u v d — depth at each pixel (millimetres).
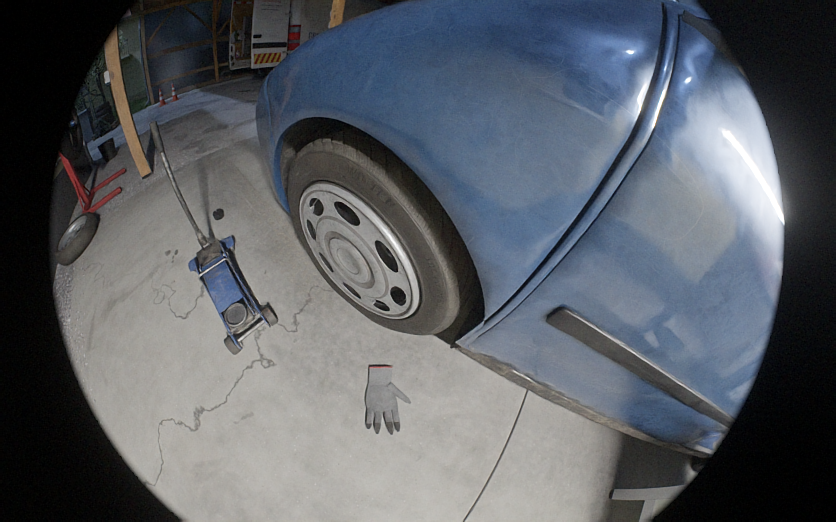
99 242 433
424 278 400
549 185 198
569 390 368
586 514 212
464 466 409
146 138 1362
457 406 548
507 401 570
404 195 326
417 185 333
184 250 667
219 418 338
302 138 561
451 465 410
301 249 849
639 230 156
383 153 337
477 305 621
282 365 526
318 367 555
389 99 233
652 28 67
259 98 416
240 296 524
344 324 676
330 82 263
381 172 327
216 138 1467
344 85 253
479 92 187
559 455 418
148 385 271
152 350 354
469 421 515
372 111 250
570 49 122
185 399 321
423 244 346
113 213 590
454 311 421
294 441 379
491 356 450
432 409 533
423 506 308
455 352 680
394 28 189
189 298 547
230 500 171
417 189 331
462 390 588
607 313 218
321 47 248
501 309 316
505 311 310
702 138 78
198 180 1006
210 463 226
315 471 334
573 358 302
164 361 358
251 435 346
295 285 730
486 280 294
